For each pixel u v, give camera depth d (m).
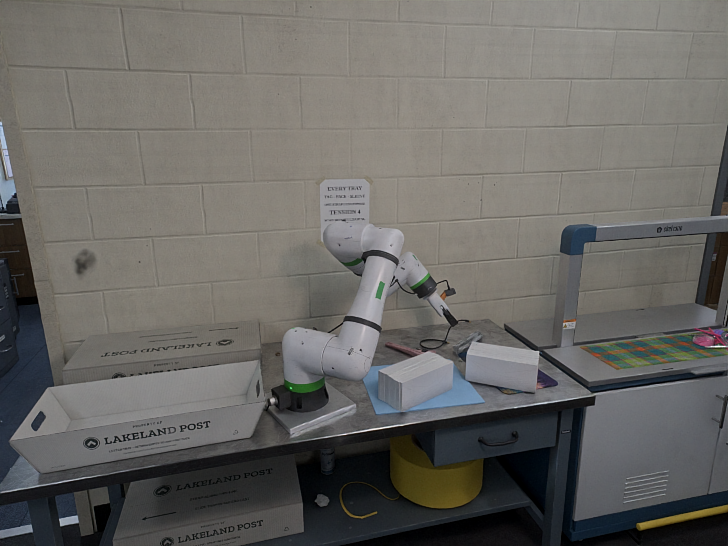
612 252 2.518
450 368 1.714
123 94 1.803
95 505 2.170
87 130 1.804
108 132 1.821
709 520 2.235
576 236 1.972
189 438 1.432
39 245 1.849
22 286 5.051
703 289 2.712
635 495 2.010
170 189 1.921
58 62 1.732
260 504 1.836
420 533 2.156
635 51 2.267
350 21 1.932
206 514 1.793
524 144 2.247
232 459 1.426
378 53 1.987
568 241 1.989
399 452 2.038
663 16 2.258
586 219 2.430
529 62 2.155
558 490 1.840
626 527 2.049
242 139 1.940
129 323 2.011
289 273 2.124
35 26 1.693
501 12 2.070
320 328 2.224
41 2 1.681
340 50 1.949
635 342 2.132
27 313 4.917
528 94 2.191
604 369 1.895
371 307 1.531
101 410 1.611
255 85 1.904
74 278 1.917
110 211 1.889
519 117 2.208
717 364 1.939
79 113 1.785
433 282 2.068
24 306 5.121
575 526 1.978
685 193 2.536
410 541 2.115
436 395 1.695
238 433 1.470
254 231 2.042
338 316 2.232
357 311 1.526
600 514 1.991
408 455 2.019
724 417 1.961
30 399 3.309
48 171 1.806
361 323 1.501
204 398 1.692
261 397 1.510
